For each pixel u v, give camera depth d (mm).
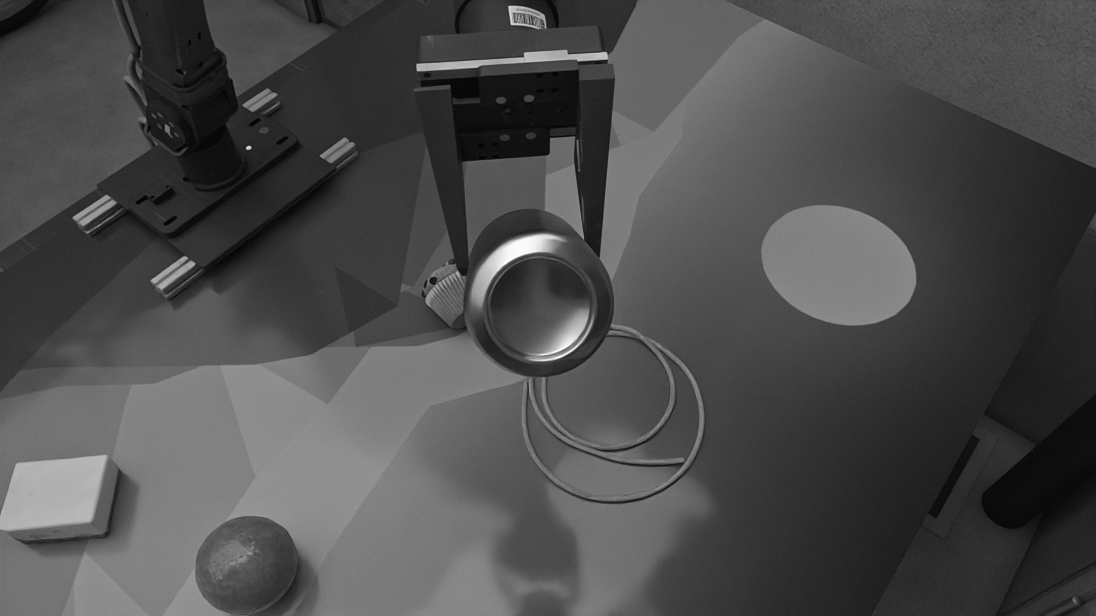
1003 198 967
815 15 1392
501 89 430
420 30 1125
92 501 701
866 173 987
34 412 790
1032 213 955
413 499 747
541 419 789
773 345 847
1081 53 1168
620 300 875
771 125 1031
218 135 884
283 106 1035
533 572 711
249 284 879
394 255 905
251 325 850
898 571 1569
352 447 775
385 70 1077
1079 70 1185
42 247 902
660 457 774
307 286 879
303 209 940
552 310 361
